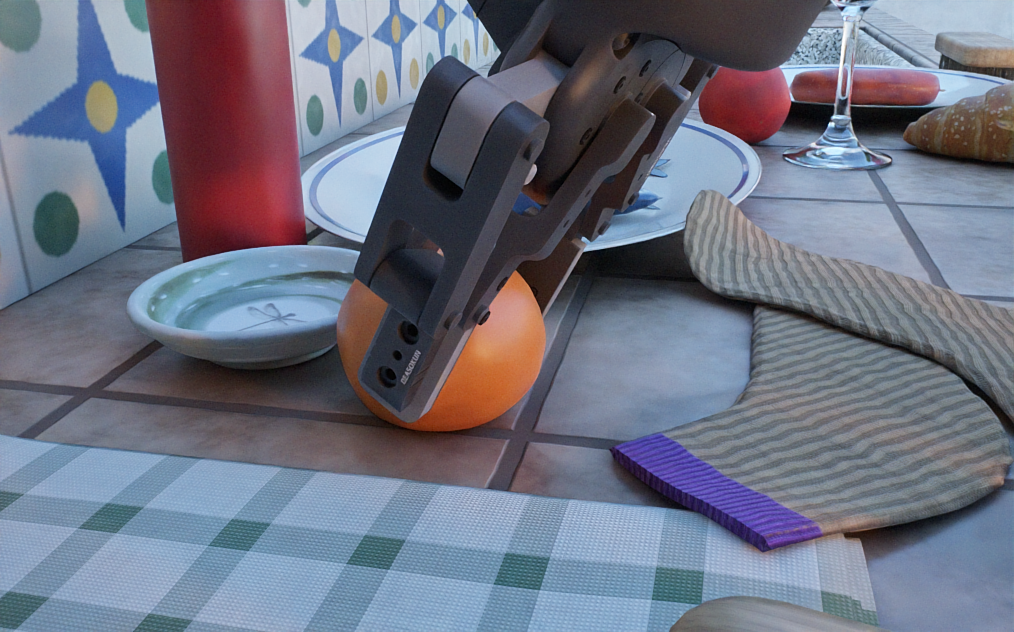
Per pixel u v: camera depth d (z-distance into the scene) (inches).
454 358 9.49
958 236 18.00
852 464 9.92
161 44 14.15
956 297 14.25
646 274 16.25
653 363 12.81
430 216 7.56
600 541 8.59
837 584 7.92
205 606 7.91
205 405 11.88
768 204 20.41
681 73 10.03
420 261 8.37
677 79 10.05
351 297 10.73
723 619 5.55
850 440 10.40
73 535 8.89
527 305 10.66
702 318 14.31
